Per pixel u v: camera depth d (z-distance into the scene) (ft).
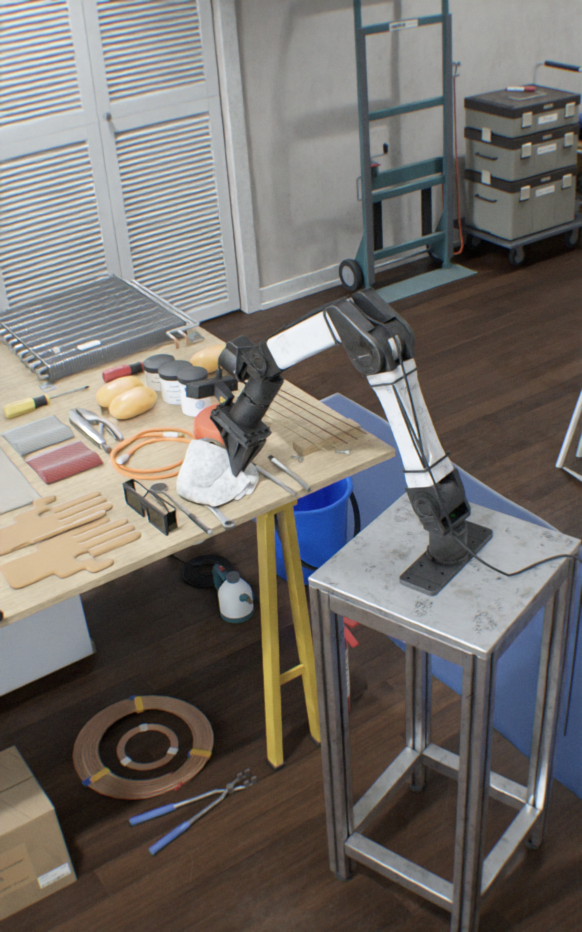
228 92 13.492
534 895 6.787
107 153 13.069
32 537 6.104
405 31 14.713
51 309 8.665
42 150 12.649
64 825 7.567
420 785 7.554
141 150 13.362
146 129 13.274
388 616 5.394
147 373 7.571
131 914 6.880
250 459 6.321
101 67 12.525
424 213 15.584
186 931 6.745
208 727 8.287
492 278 15.746
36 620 8.515
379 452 6.687
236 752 8.094
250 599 9.179
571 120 15.270
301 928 6.714
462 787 5.680
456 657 5.226
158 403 7.454
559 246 16.738
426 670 7.030
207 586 9.865
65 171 12.869
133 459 6.823
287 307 15.300
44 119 12.413
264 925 6.752
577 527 10.265
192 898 6.968
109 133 12.966
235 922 6.785
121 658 9.106
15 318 8.594
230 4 12.955
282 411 7.228
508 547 5.756
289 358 5.736
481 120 15.141
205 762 7.977
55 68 12.266
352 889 6.950
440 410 12.420
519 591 5.430
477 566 5.634
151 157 13.453
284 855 7.231
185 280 14.596
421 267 16.292
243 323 14.924
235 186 14.189
